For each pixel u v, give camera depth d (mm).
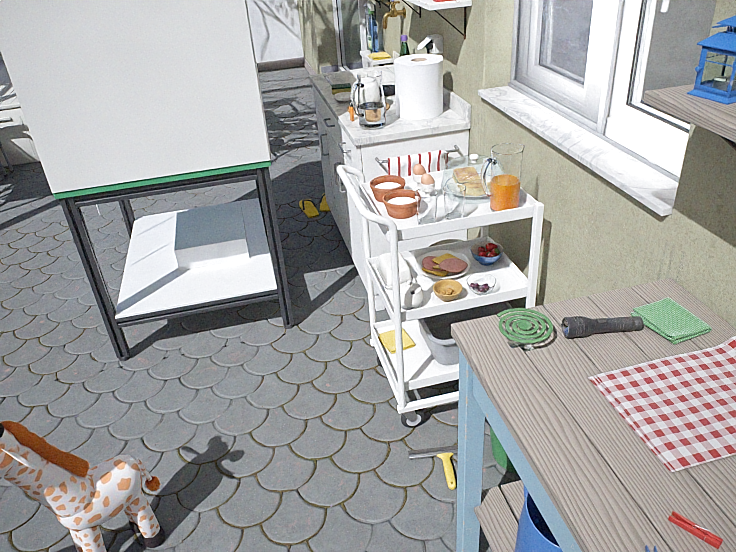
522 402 1131
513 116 2063
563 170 1850
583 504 938
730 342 1208
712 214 1282
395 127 2495
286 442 2228
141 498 1796
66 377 2625
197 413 2386
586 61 1820
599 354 1230
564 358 1227
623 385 1140
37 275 3396
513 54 2254
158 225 3289
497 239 2456
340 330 2780
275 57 7107
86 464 1676
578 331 1255
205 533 1925
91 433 2334
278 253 2607
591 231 1759
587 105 1858
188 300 2642
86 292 3208
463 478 1555
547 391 1151
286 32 6999
